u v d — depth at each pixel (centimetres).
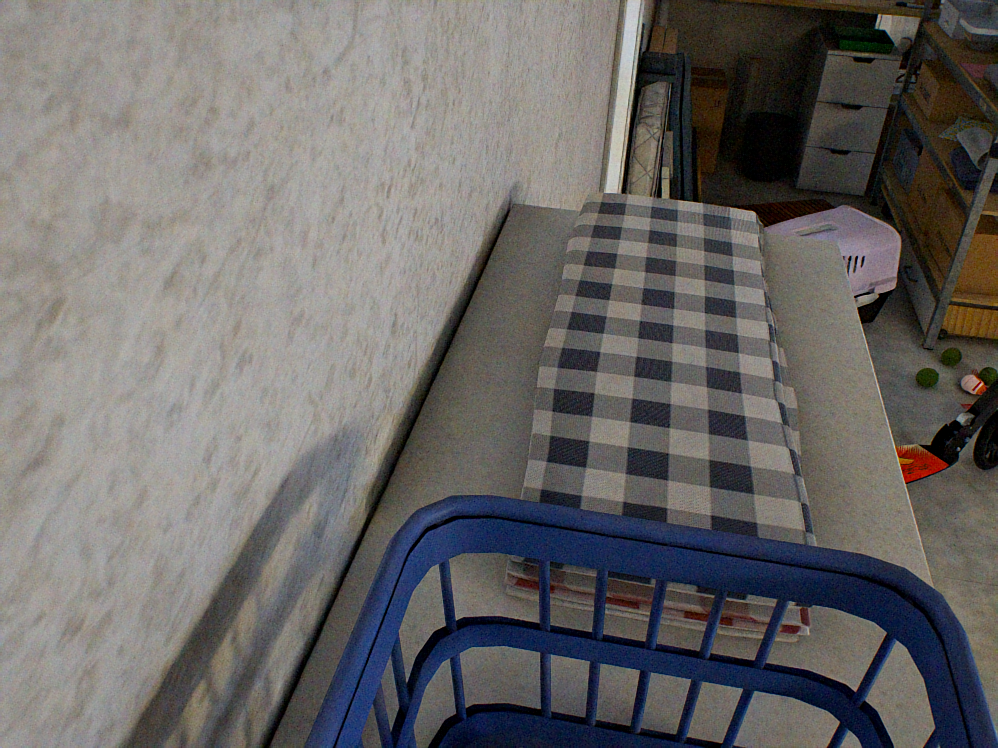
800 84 475.6
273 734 29.7
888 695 31.3
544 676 27.9
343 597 33.8
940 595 23.5
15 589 15.4
